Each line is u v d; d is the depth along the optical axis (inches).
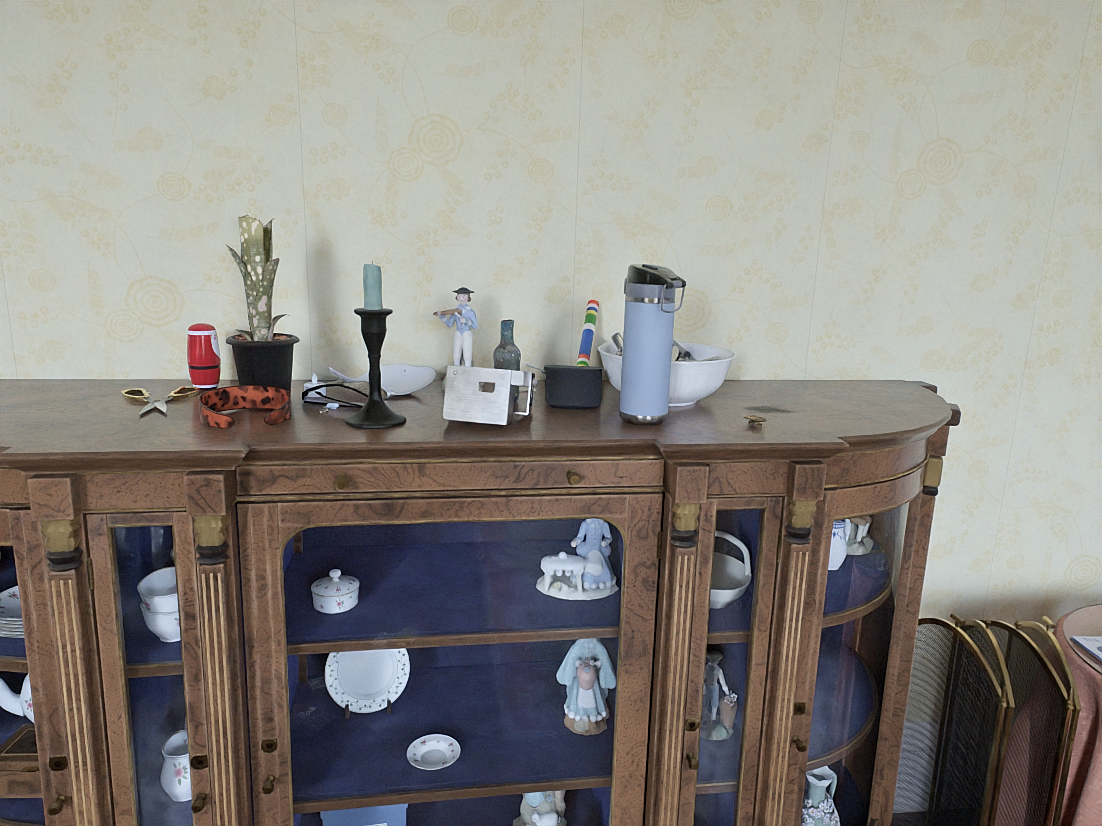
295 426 47.72
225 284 60.17
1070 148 68.01
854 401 59.83
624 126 61.95
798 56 62.77
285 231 59.94
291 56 57.32
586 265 64.00
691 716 52.38
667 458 47.08
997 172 67.52
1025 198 68.44
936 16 63.72
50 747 47.22
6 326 58.61
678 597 49.07
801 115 63.87
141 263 58.97
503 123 60.53
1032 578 77.66
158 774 54.71
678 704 50.85
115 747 46.74
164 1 55.40
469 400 48.57
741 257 65.82
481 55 59.20
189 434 45.31
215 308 60.46
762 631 51.70
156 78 56.38
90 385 57.08
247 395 51.01
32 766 51.64
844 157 65.20
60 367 59.79
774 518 49.93
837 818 64.92
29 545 44.36
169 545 61.57
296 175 59.16
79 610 43.69
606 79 60.94
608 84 61.05
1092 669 59.67
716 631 52.68
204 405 48.88
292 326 61.61
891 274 68.19
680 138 62.82
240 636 46.78
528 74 60.00
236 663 46.53
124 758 46.98
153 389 56.44
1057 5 65.01
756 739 53.56
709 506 49.06
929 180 66.77
